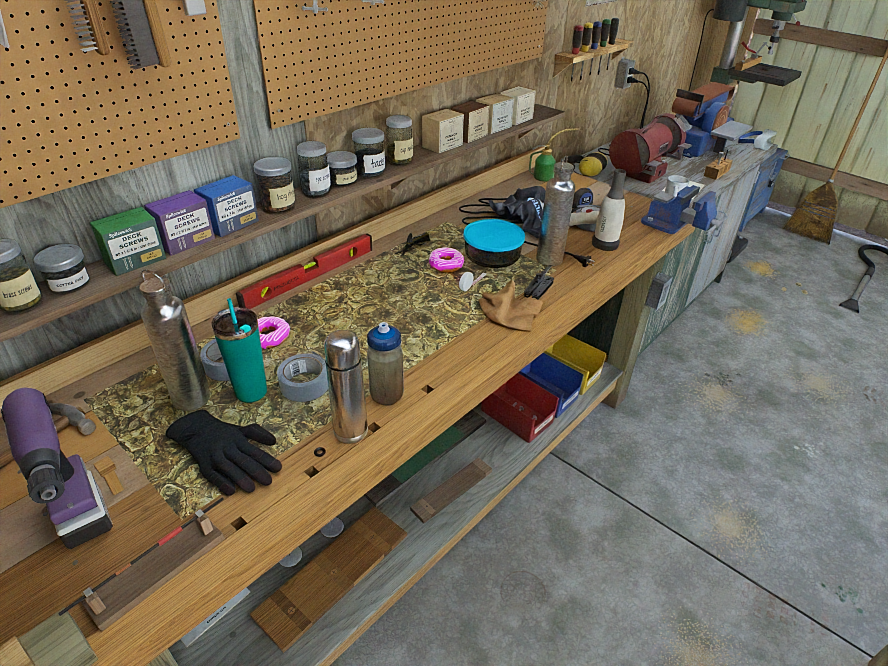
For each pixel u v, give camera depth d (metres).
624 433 2.400
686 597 1.842
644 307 2.195
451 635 1.735
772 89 3.824
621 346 2.338
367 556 1.680
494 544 1.983
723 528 2.047
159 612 0.893
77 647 0.810
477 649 1.704
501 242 1.698
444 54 1.768
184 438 1.134
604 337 2.714
